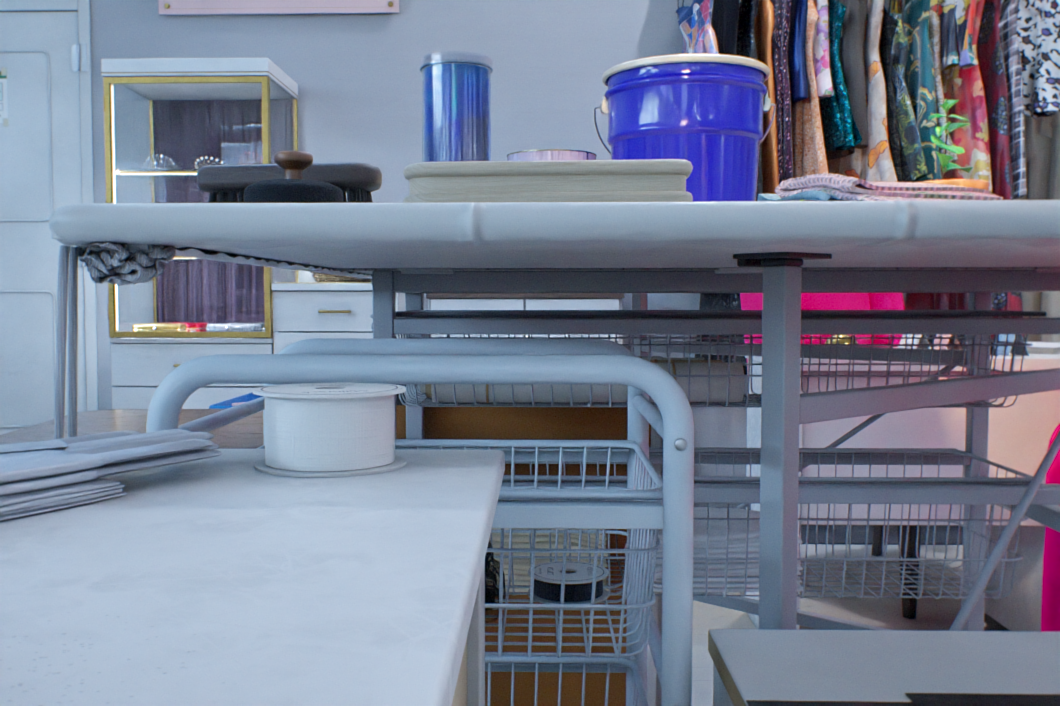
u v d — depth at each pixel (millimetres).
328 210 596
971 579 1551
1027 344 1277
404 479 535
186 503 471
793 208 589
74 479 466
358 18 4327
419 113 4338
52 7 4351
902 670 678
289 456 550
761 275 1241
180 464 583
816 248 724
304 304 3926
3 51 4372
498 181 634
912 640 738
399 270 1178
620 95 1894
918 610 2948
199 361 710
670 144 1836
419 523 429
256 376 708
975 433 1540
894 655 707
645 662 1016
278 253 799
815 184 730
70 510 455
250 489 506
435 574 349
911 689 645
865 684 654
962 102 3866
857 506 2409
